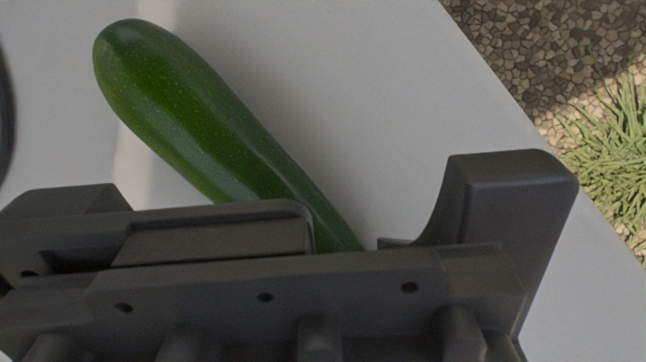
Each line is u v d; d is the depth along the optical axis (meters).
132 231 0.058
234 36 0.203
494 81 0.179
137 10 0.215
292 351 0.054
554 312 0.172
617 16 0.822
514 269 0.053
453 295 0.050
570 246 0.171
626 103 0.805
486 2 0.877
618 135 0.808
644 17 0.813
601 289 0.168
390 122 0.187
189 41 0.209
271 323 0.052
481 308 0.052
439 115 0.182
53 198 0.067
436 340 0.051
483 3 0.878
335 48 0.192
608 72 0.827
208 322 0.052
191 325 0.052
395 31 0.186
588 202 0.172
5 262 0.060
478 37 0.881
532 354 0.174
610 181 0.813
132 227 0.058
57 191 0.069
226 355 0.054
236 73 0.203
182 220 0.058
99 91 0.220
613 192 0.815
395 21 0.186
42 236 0.057
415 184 0.185
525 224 0.067
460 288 0.051
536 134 0.176
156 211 0.060
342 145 0.192
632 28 0.817
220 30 0.205
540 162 0.064
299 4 0.196
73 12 0.224
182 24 0.210
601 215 0.172
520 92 0.863
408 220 0.185
